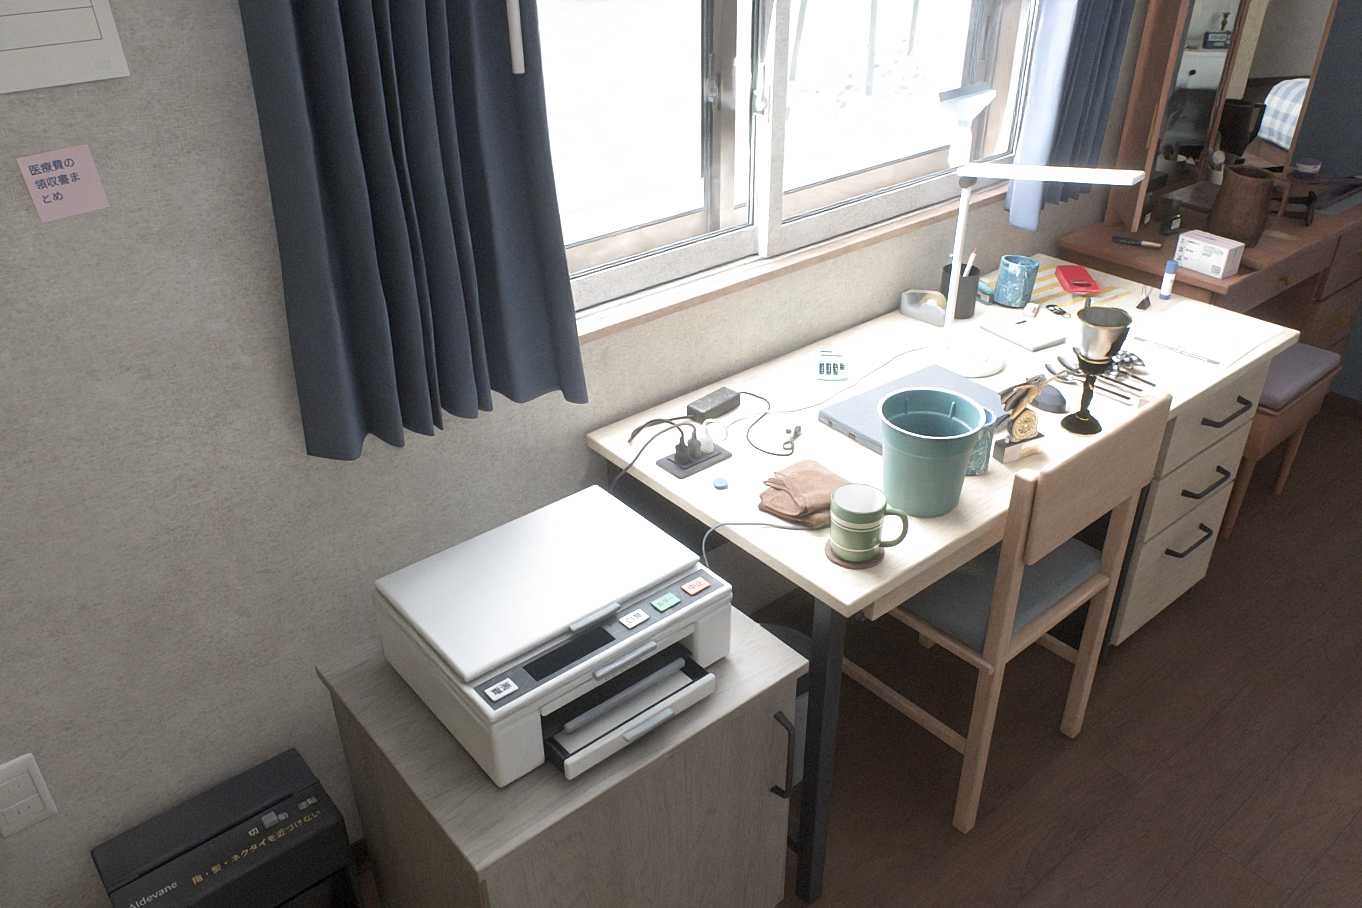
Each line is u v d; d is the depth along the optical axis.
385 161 1.356
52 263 1.261
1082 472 1.673
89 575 1.437
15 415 1.300
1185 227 2.743
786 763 1.599
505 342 1.609
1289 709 2.296
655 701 1.459
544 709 1.344
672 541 1.566
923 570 1.588
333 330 1.415
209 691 1.629
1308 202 2.821
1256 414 2.632
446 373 1.603
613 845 1.439
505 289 1.557
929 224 2.310
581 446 1.930
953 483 1.637
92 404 1.352
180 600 1.537
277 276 1.441
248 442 1.509
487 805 1.341
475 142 1.449
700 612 1.477
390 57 1.301
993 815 2.060
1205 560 2.546
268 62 1.237
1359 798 2.090
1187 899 1.900
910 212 2.325
